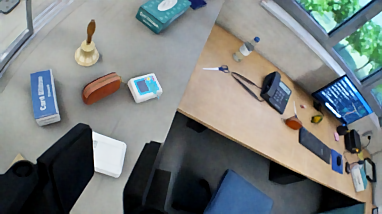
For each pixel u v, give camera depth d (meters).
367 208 1.473
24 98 0.412
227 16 1.293
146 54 0.698
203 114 0.989
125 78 0.620
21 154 0.357
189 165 1.644
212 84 1.098
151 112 0.622
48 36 0.515
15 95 0.396
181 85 0.722
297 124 1.253
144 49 0.702
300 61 1.414
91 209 0.412
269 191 1.946
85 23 0.611
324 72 1.419
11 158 0.333
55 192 0.060
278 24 1.237
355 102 1.287
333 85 1.240
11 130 0.359
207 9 1.003
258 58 1.434
